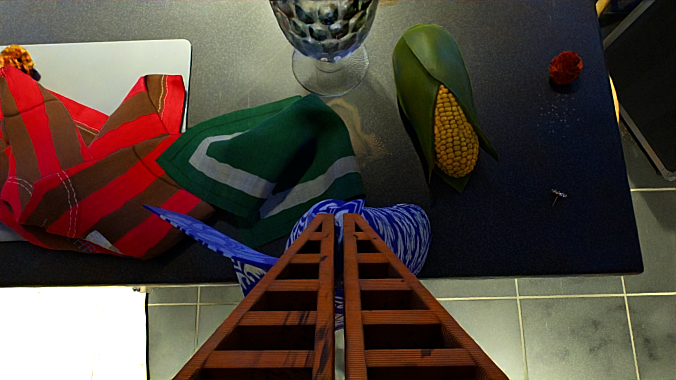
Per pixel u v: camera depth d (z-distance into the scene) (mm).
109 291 1268
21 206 369
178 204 381
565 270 378
